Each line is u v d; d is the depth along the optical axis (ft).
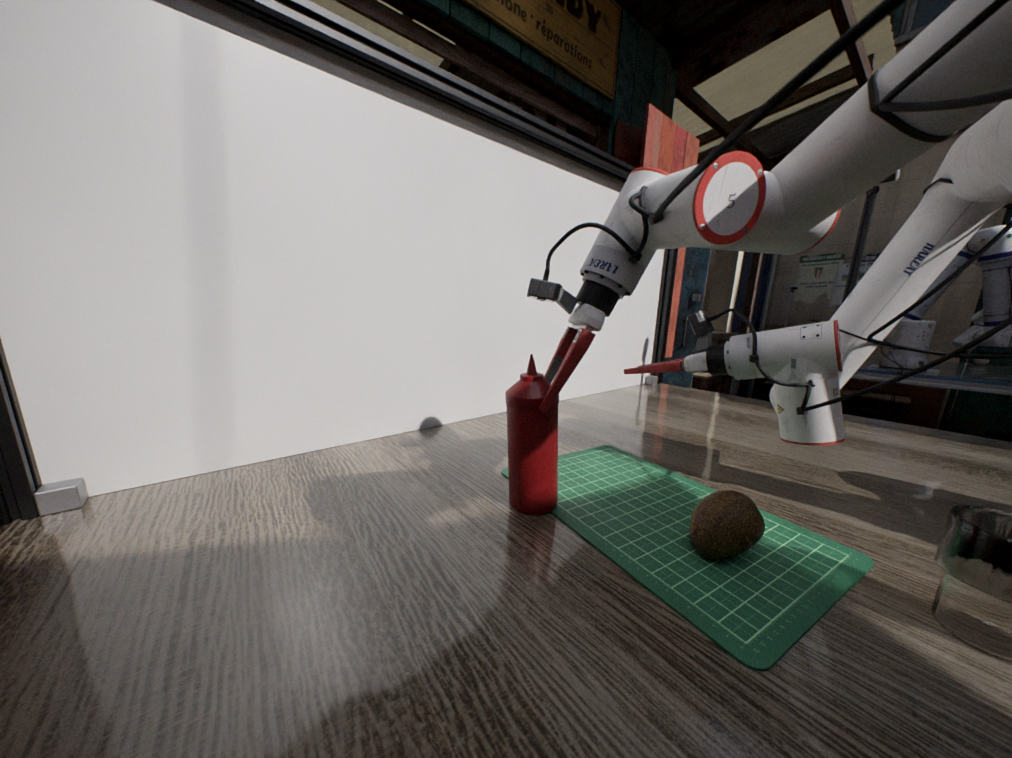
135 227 1.749
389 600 1.209
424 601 1.208
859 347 1.886
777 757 0.803
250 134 1.956
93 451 1.798
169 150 1.775
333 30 2.001
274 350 2.209
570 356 1.451
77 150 1.598
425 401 2.952
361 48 2.102
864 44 6.027
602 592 1.264
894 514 1.825
